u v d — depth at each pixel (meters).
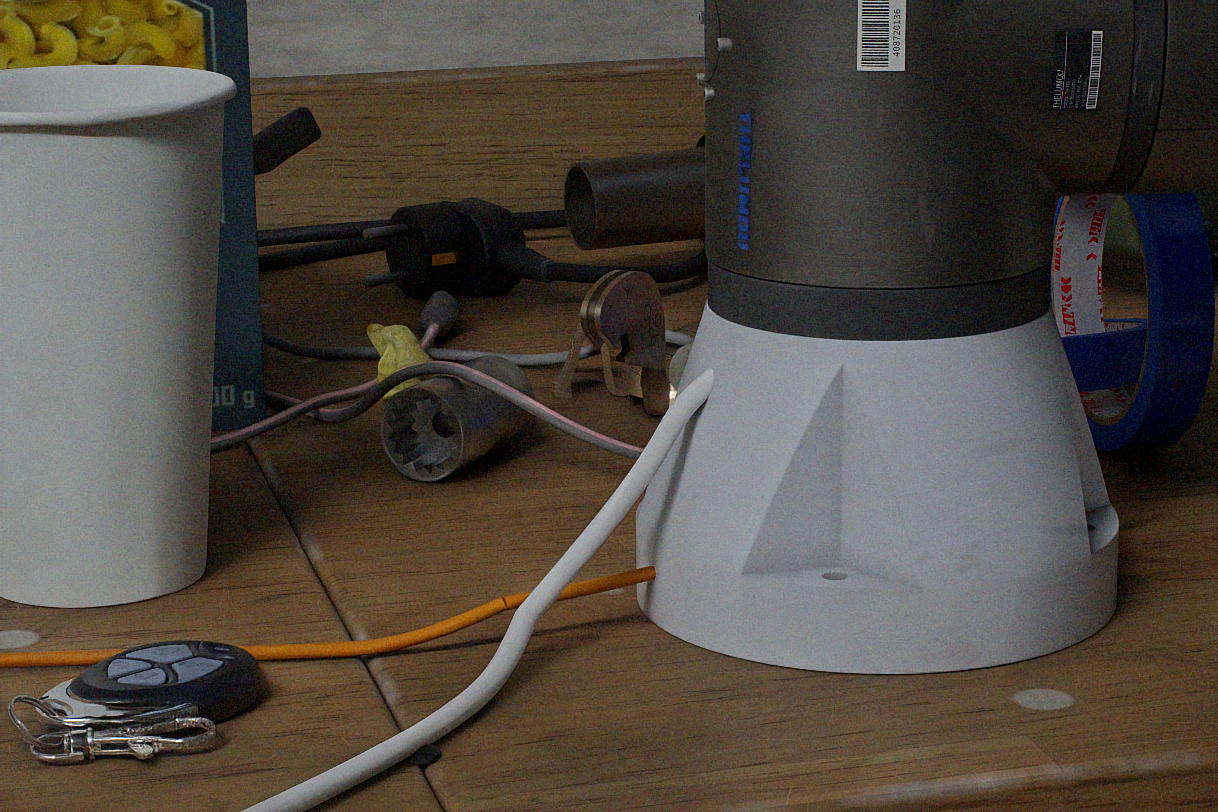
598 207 1.103
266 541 0.801
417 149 1.244
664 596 0.718
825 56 0.670
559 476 0.863
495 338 1.046
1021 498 0.691
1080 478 0.708
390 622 0.730
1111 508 0.744
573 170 1.124
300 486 0.856
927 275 0.681
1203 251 0.833
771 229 0.689
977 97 0.673
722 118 0.698
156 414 0.736
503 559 0.782
